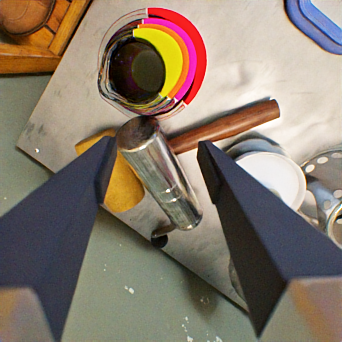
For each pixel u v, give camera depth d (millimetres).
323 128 294
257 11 250
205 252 395
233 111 295
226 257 396
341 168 269
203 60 207
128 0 256
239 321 432
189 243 390
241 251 54
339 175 262
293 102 284
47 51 547
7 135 361
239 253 55
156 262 390
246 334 420
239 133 283
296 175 264
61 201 51
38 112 318
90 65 287
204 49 203
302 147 306
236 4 249
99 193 67
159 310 328
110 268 321
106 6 260
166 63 169
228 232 63
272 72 273
